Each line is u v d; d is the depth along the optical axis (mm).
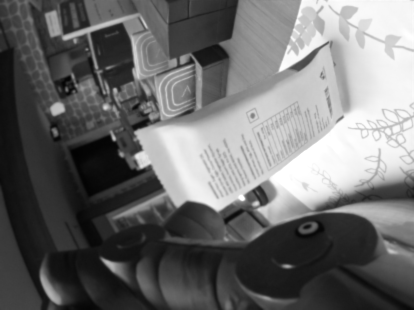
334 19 251
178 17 273
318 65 232
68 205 1790
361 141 266
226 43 372
